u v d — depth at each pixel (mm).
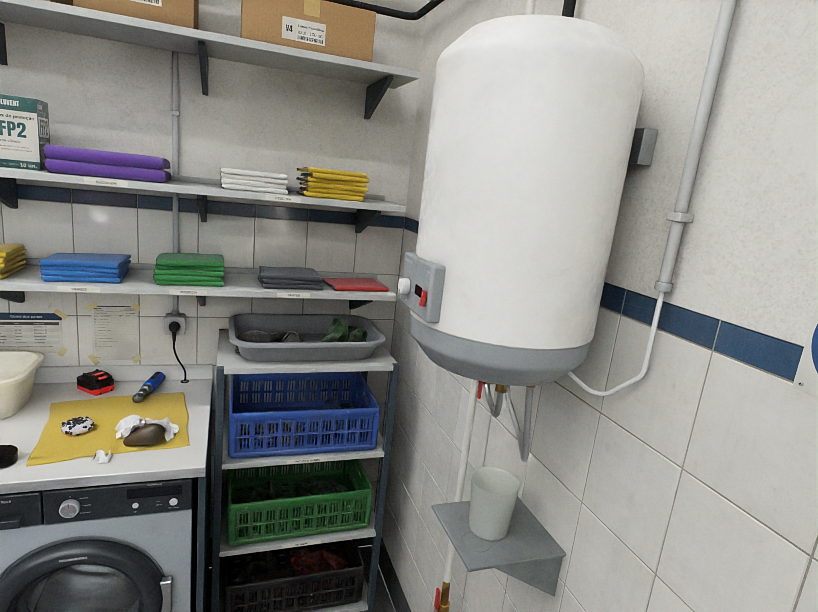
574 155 768
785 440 680
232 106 1853
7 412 1609
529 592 1231
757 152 725
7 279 1532
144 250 1882
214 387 2092
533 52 736
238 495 2099
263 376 2091
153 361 1991
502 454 1364
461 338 859
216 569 1812
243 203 1949
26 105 1478
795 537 666
